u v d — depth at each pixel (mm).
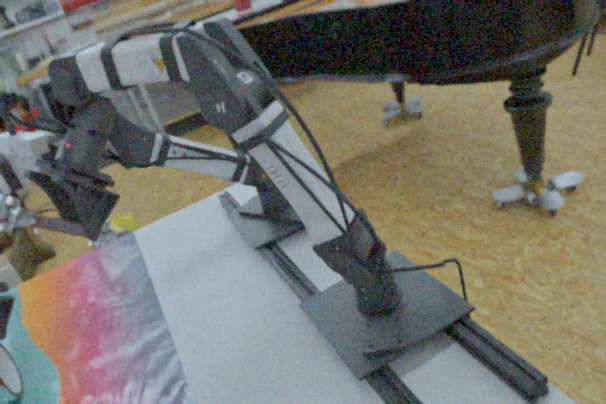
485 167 2801
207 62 609
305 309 828
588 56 3717
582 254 2024
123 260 1228
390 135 3527
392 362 733
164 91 5389
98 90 716
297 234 1104
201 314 959
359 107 4181
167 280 1096
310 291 882
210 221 1276
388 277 737
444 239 2357
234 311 937
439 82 2080
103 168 4717
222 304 966
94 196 771
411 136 3415
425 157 3101
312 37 2364
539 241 2163
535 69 2041
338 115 4163
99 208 781
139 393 825
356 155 3409
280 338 841
